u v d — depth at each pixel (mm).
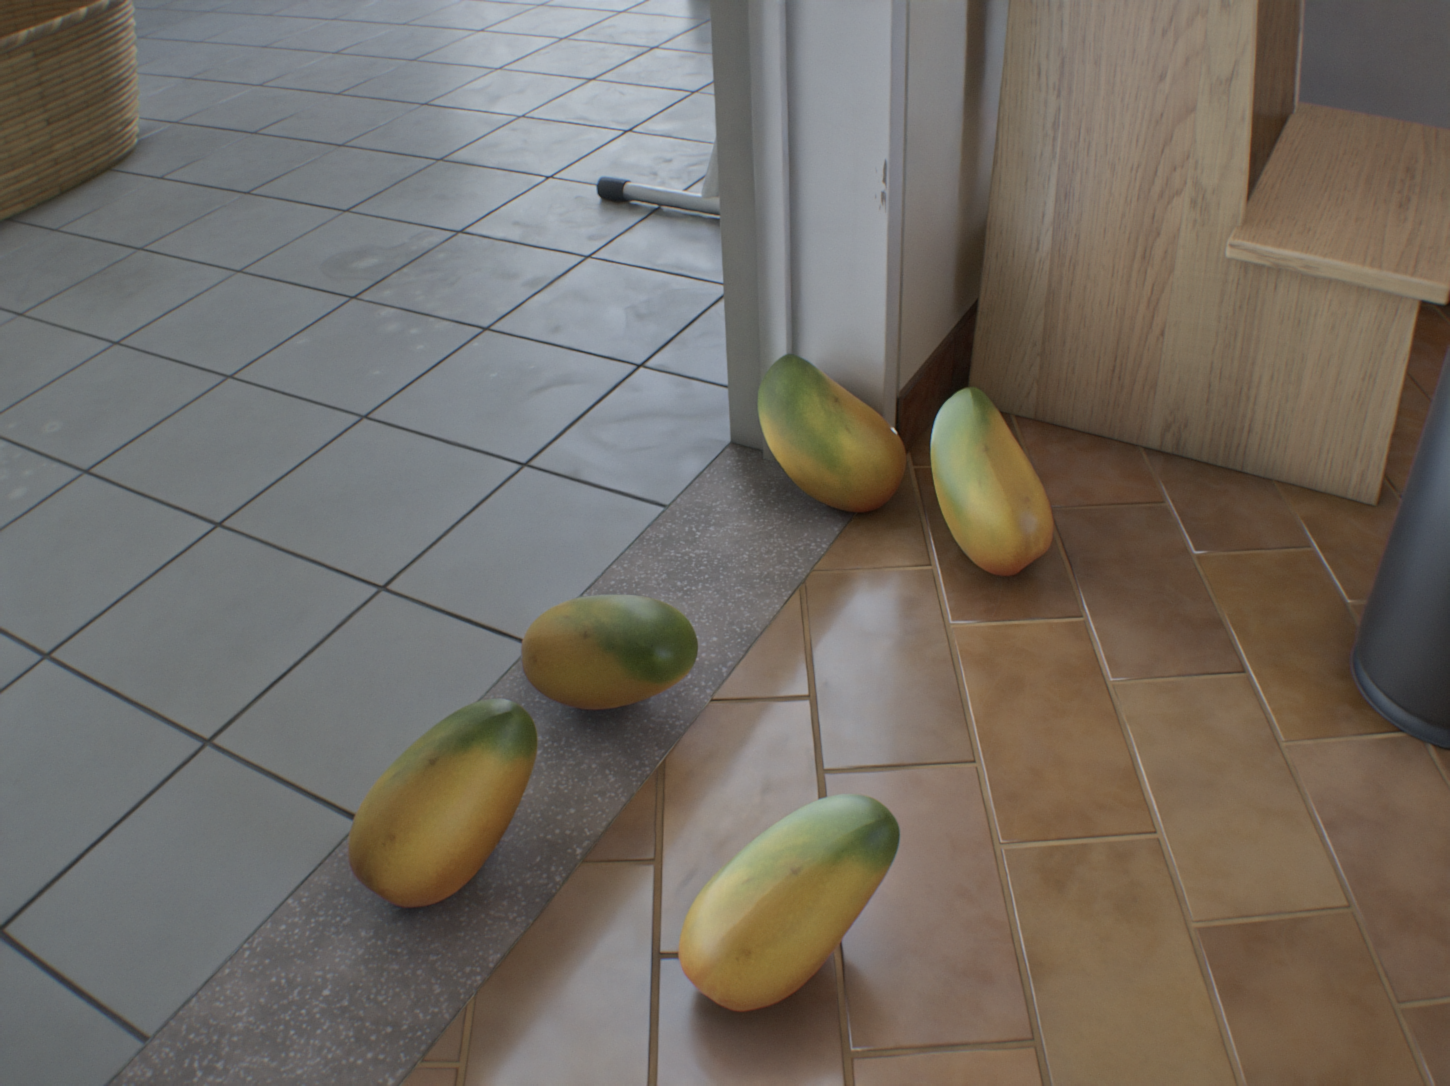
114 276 1603
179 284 1567
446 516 1135
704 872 810
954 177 1119
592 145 1875
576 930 777
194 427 1281
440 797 745
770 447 1095
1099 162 1050
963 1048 700
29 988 744
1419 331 1337
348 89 2194
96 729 932
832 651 972
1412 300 974
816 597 1024
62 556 1112
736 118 1019
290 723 932
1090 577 1027
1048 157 1070
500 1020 726
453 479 1182
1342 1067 666
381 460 1213
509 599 1039
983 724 903
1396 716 875
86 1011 731
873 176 987
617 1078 694
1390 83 1279
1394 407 1028
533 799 865
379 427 1261
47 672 986
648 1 2561
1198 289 1065
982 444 990
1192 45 959
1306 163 1130
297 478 1195
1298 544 1047
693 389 1291
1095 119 1032
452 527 1125
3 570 1098
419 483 1179
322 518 1141
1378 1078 658
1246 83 953
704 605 1022
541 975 751
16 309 1545
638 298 1460
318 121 2053
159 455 1241
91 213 1795
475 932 778
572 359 1352
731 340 1143
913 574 1041
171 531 1136
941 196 1101
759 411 1086
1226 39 943
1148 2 958
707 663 968
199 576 1080
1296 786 837
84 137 1870
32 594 1068
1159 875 786
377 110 2077
